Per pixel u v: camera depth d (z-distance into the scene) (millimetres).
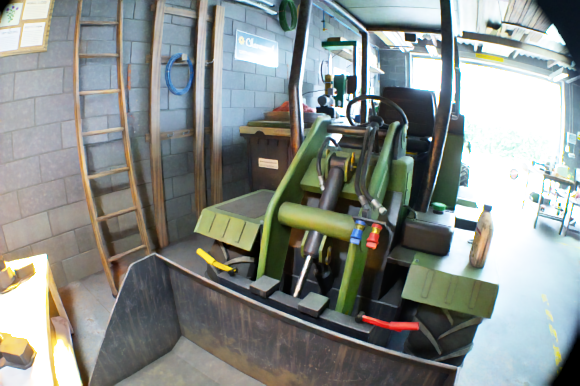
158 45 2095
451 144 1442
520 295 1690
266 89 3460
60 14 1337
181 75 2432
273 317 985
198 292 1202
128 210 1897
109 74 1867
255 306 966
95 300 1743
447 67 1015
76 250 1919
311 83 4294
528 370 980
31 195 1546
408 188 1174
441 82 1038
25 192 1501
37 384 501
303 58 1423
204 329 1262
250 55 3089
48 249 1708
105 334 1028
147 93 2199
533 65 4490
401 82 6835
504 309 1579
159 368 1229
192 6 2281
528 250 2409
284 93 3786
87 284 1912
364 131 1229
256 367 1124
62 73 1538
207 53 2602
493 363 1140
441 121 1066
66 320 1303
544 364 961
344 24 4802
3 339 553
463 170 4195
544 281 1789
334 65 4831
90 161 1916
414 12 1598
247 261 1490
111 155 2060
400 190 1112
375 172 996
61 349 1070
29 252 1569
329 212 1036
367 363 809
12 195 1413
